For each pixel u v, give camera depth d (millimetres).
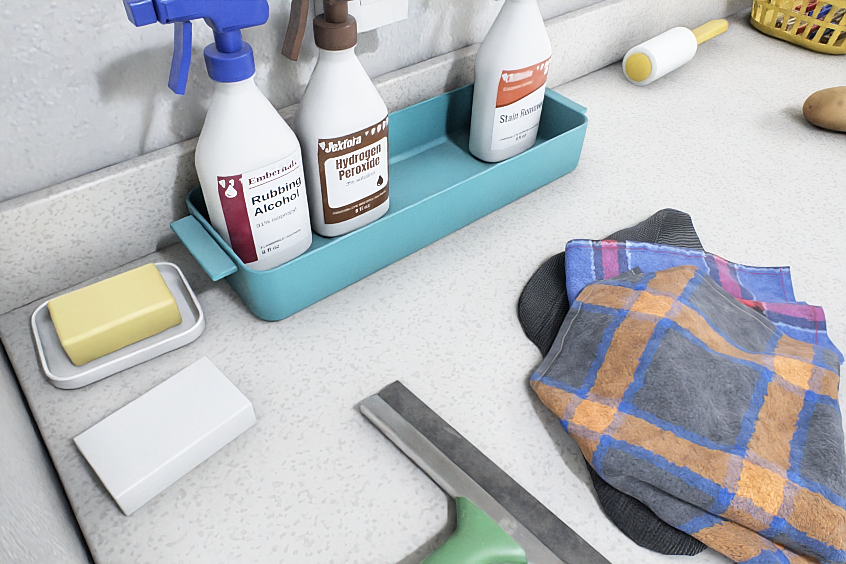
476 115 660
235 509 401
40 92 458
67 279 534
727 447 394
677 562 383
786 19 931
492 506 394
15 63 438
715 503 376
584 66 843
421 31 654
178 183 550
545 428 450
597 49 840
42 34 438
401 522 397
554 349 487
